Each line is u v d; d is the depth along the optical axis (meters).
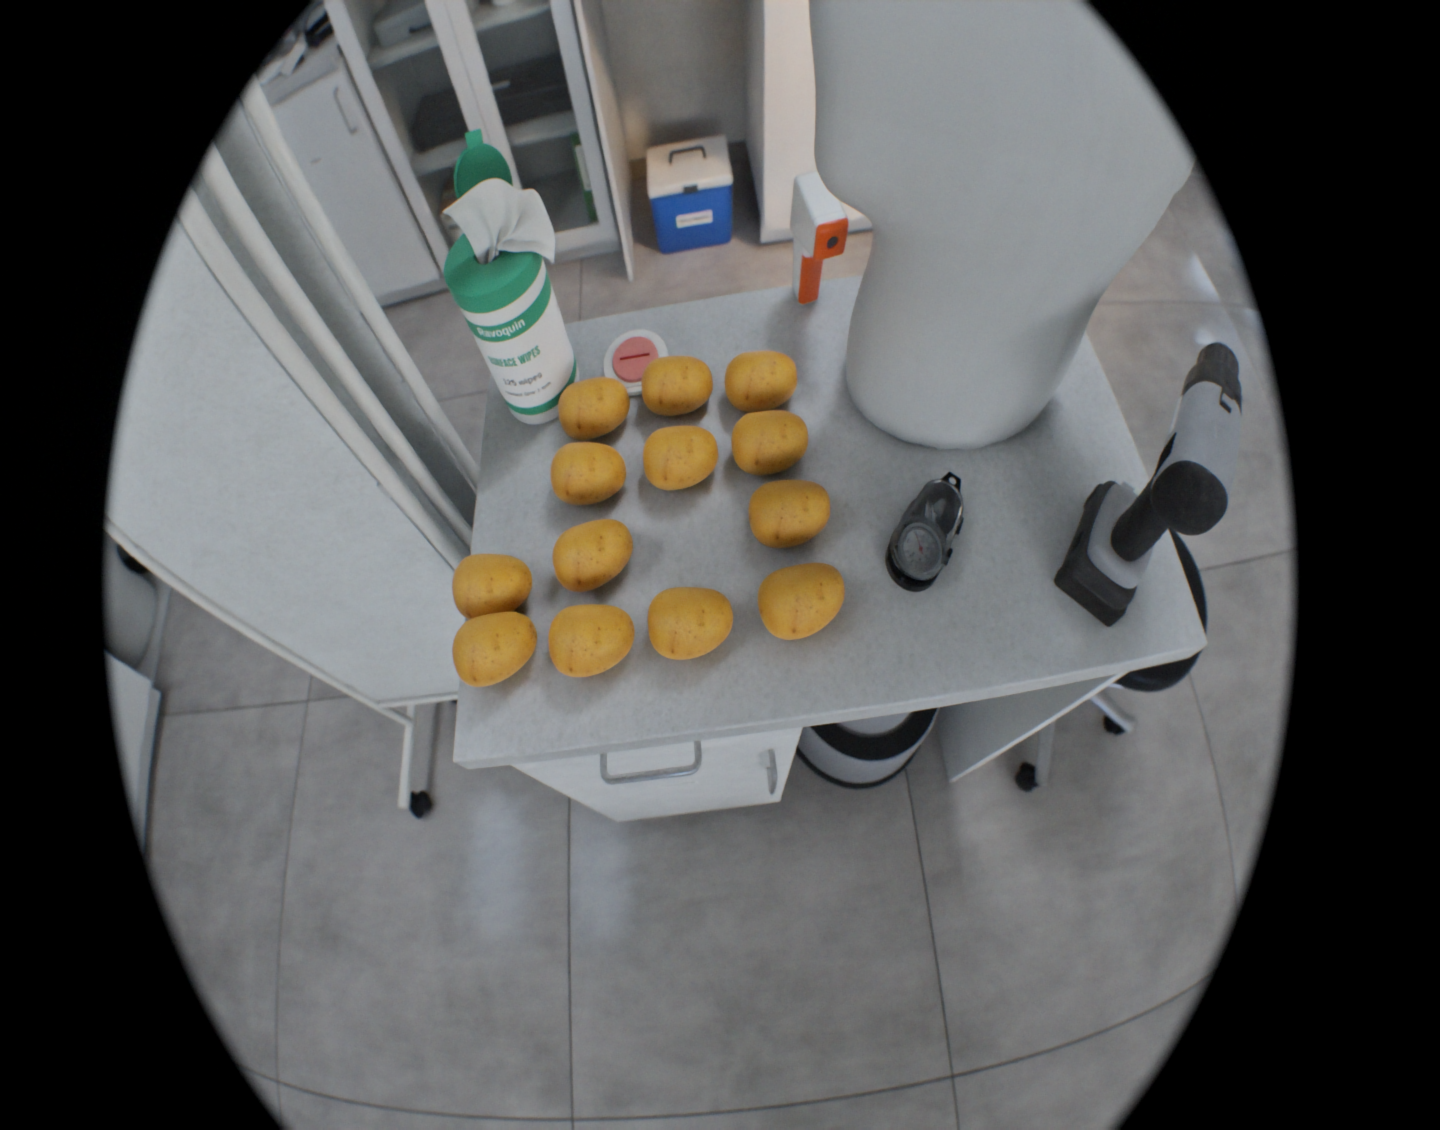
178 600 1.819
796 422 0.627
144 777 1.533
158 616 1.784
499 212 0.552
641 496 0.675
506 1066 1.218
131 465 0.550
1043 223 0.395
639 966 1.278
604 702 0.586
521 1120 1.172
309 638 0.982
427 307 2.206
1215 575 1.459
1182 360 1.751
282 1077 1.217
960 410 0.592
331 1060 1.237
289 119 1.513
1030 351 0.525
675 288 2.079
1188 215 2.039
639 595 0.627
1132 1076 1.045
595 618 0.559
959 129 0.369
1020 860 1.269
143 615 1.713
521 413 0.714
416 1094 1.203
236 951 1.348
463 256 0.586
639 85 2.057
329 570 0.801
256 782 1.532
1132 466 0.623
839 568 0.614
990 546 0.605
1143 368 1.751
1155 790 1.279
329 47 1.412
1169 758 1.301
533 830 1.417
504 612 0.585
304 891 1.403
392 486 0.653
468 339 2.102
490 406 0.754
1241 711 1.309
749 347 0.744
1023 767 1.317
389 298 2.211
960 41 0.331
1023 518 0.613
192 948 1.350
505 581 0.590
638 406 0.726
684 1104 1.162
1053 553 0.594
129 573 1.680
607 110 1.753
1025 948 1.198
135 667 1.716
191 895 1.413
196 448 0.557
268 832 1.472
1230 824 1.211
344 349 0.661
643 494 0.676
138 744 1.481
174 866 1.448
